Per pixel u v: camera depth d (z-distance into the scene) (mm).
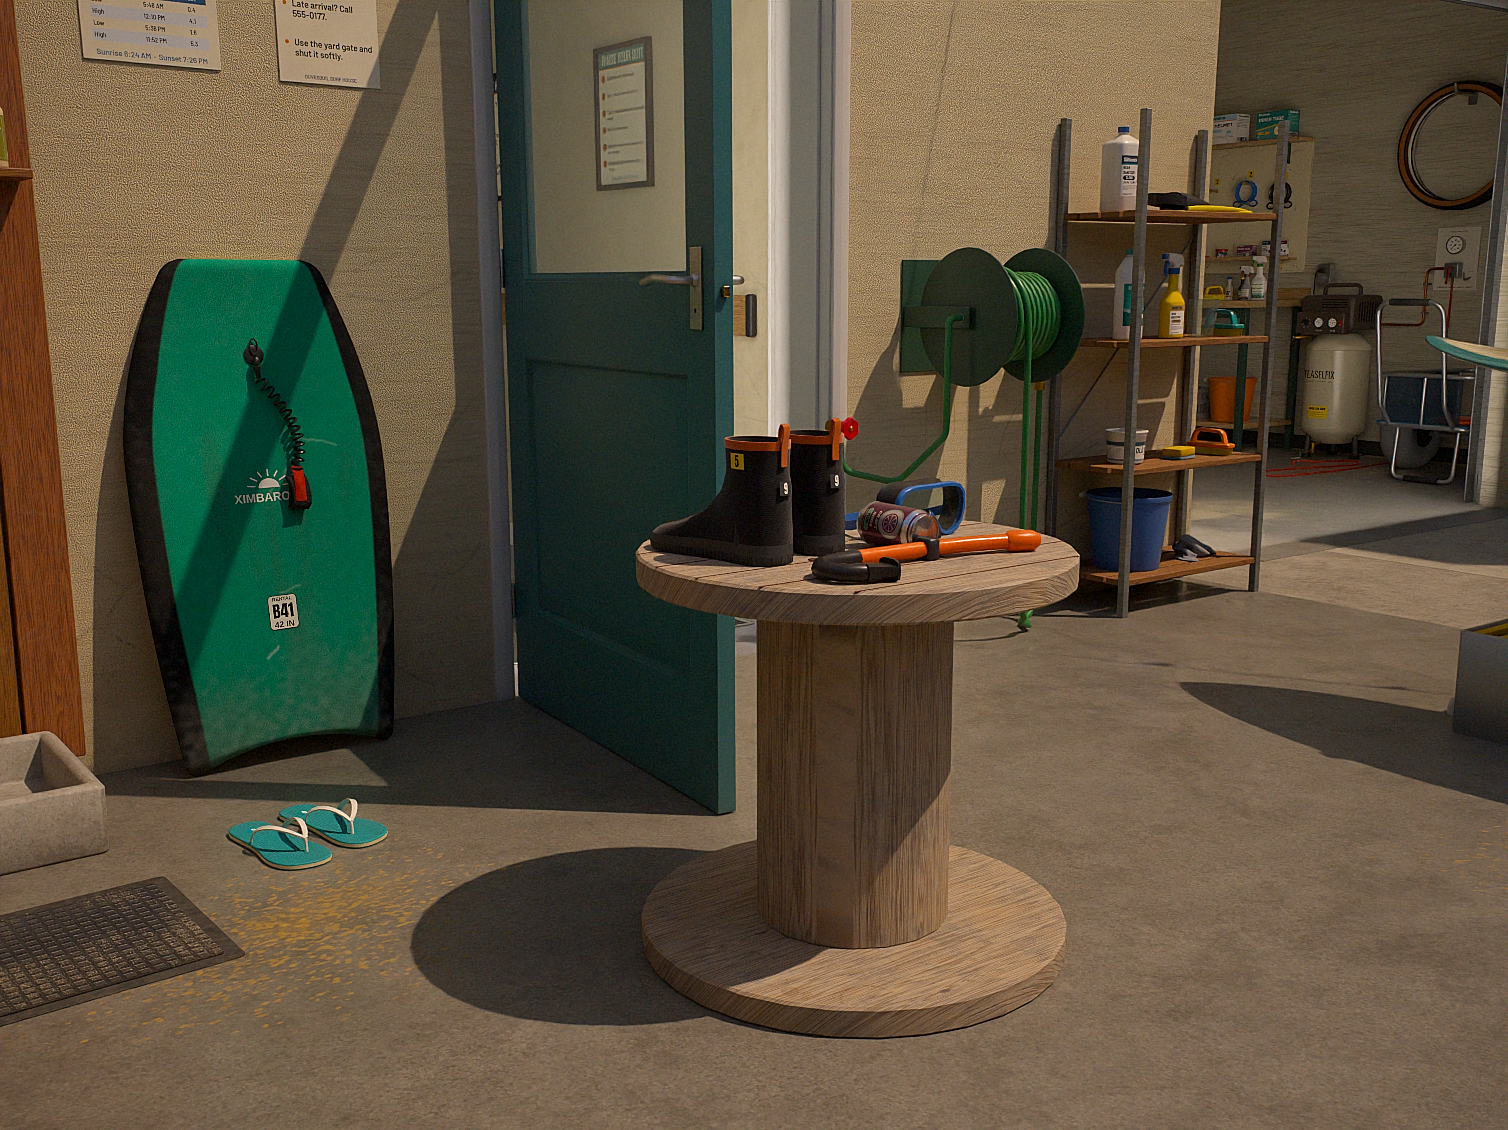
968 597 1933
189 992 2166
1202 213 4485
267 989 2173
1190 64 4839
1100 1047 2001
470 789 3020
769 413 4352
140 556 3036
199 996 2155
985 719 3493
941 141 4256
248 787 3040
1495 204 6653
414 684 3526
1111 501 4615
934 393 4386
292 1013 2102
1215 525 6294
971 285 4057
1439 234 8315
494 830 2793
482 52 3382
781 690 2170
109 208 2982
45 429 2931
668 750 3015
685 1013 2093
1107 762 3180
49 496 2952
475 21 3361
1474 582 5092
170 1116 1849
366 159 3273
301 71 3161
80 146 2936
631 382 3013
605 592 3207
